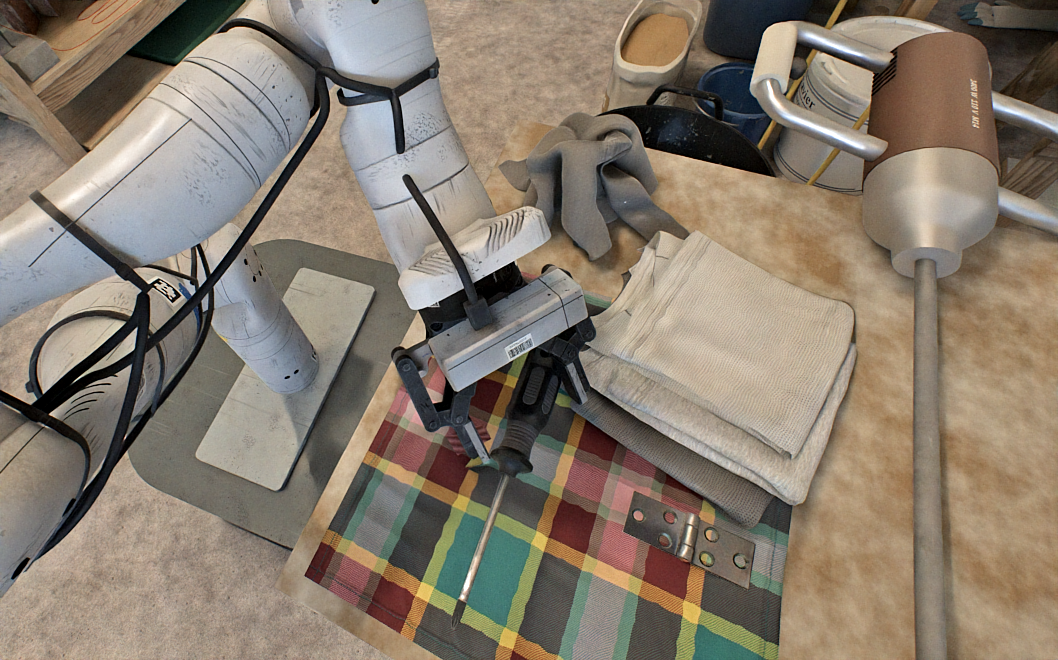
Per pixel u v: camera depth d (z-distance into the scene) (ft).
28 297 0.789
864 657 1.257
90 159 0.809
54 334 1.205
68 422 0.902
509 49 5.723
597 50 5.562
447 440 1.622
